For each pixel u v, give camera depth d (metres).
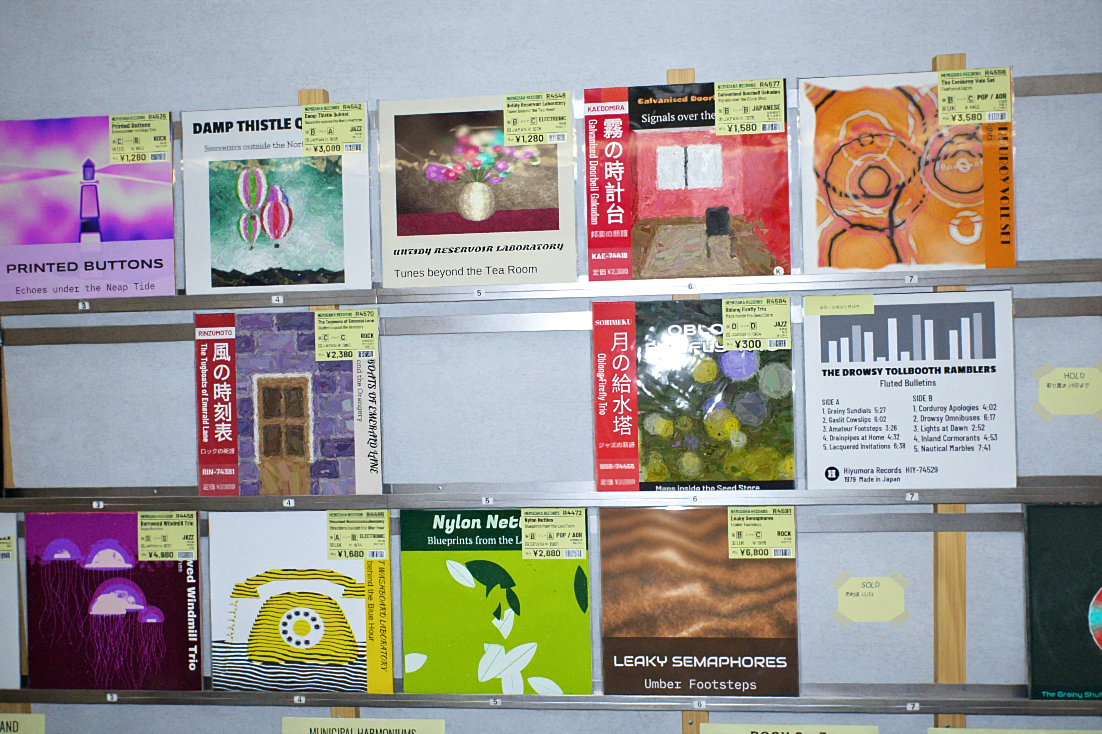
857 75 1.644
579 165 1.741
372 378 1.760
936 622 1.722
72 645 1.853
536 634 1.762
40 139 1.797
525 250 1.705
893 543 1.739
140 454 1.869
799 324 1.725
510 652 1.767
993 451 1.650
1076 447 1.694
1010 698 1.704
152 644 1.836
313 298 1.736
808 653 1.771
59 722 1.933
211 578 1.825
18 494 1.866
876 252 1.641
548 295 1.693
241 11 1.779
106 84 1.816
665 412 1.709
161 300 1.765
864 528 1.710
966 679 1.746
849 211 1.645
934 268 1.631
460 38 1.744
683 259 1.674
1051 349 1.685
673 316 1.708
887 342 1.668
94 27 1.810
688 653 1.735
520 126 1.705
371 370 1.761
